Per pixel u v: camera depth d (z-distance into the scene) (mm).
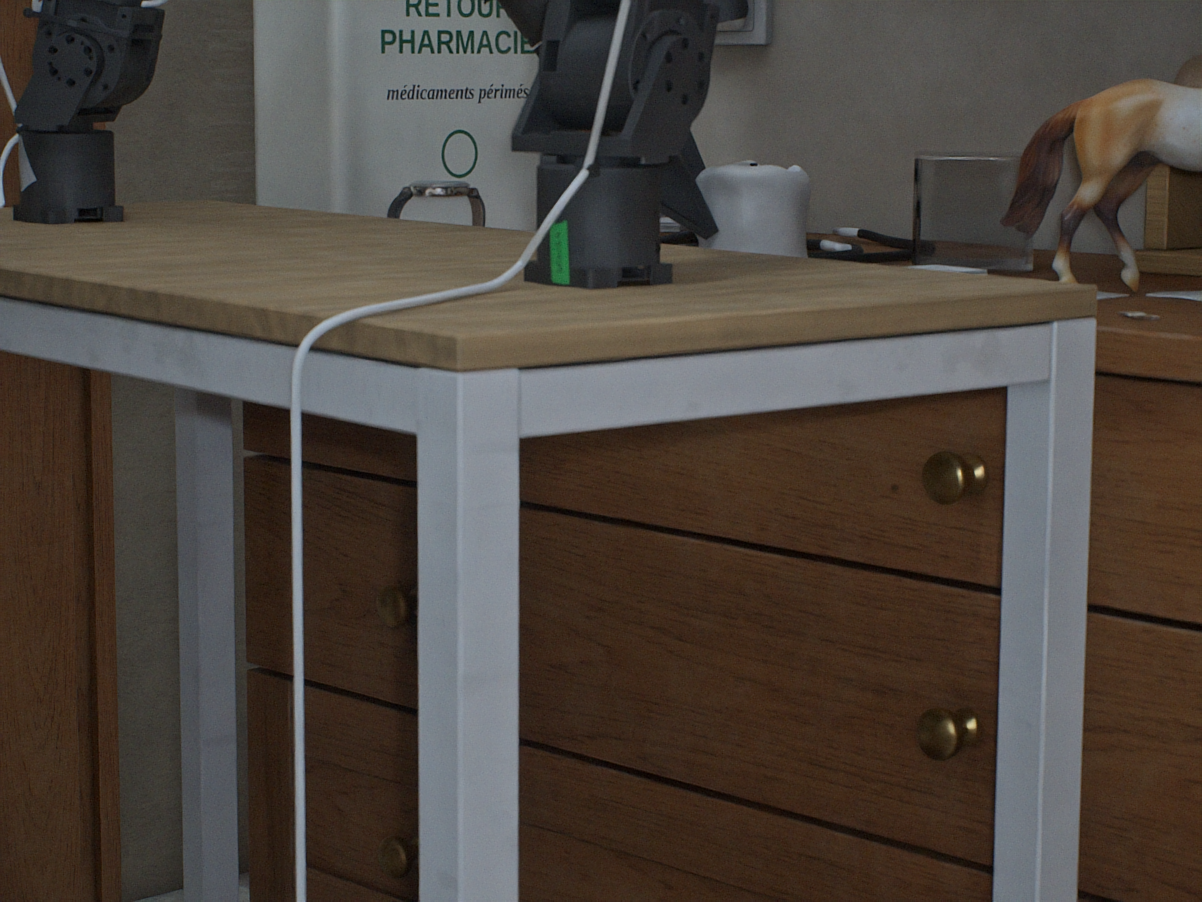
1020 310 1303
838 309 1228
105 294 1328
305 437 1989
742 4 1651
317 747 2016
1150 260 1796
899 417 1583
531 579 1827
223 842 2043
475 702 1125
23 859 2981
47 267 1404
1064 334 1325
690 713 1732
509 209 2063
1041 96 2004
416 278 1353
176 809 3231
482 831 1136
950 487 1521
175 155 3124
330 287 1300
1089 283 1721
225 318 1240
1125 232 1963
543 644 1825
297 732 1153
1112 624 1490
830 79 2148
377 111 1967
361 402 1161
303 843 1161
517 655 1136
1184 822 1469
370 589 1952
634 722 1770
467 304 1220
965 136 2058
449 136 2015
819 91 2157
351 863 2012
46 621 2967
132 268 1401
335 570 1979
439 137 2009
